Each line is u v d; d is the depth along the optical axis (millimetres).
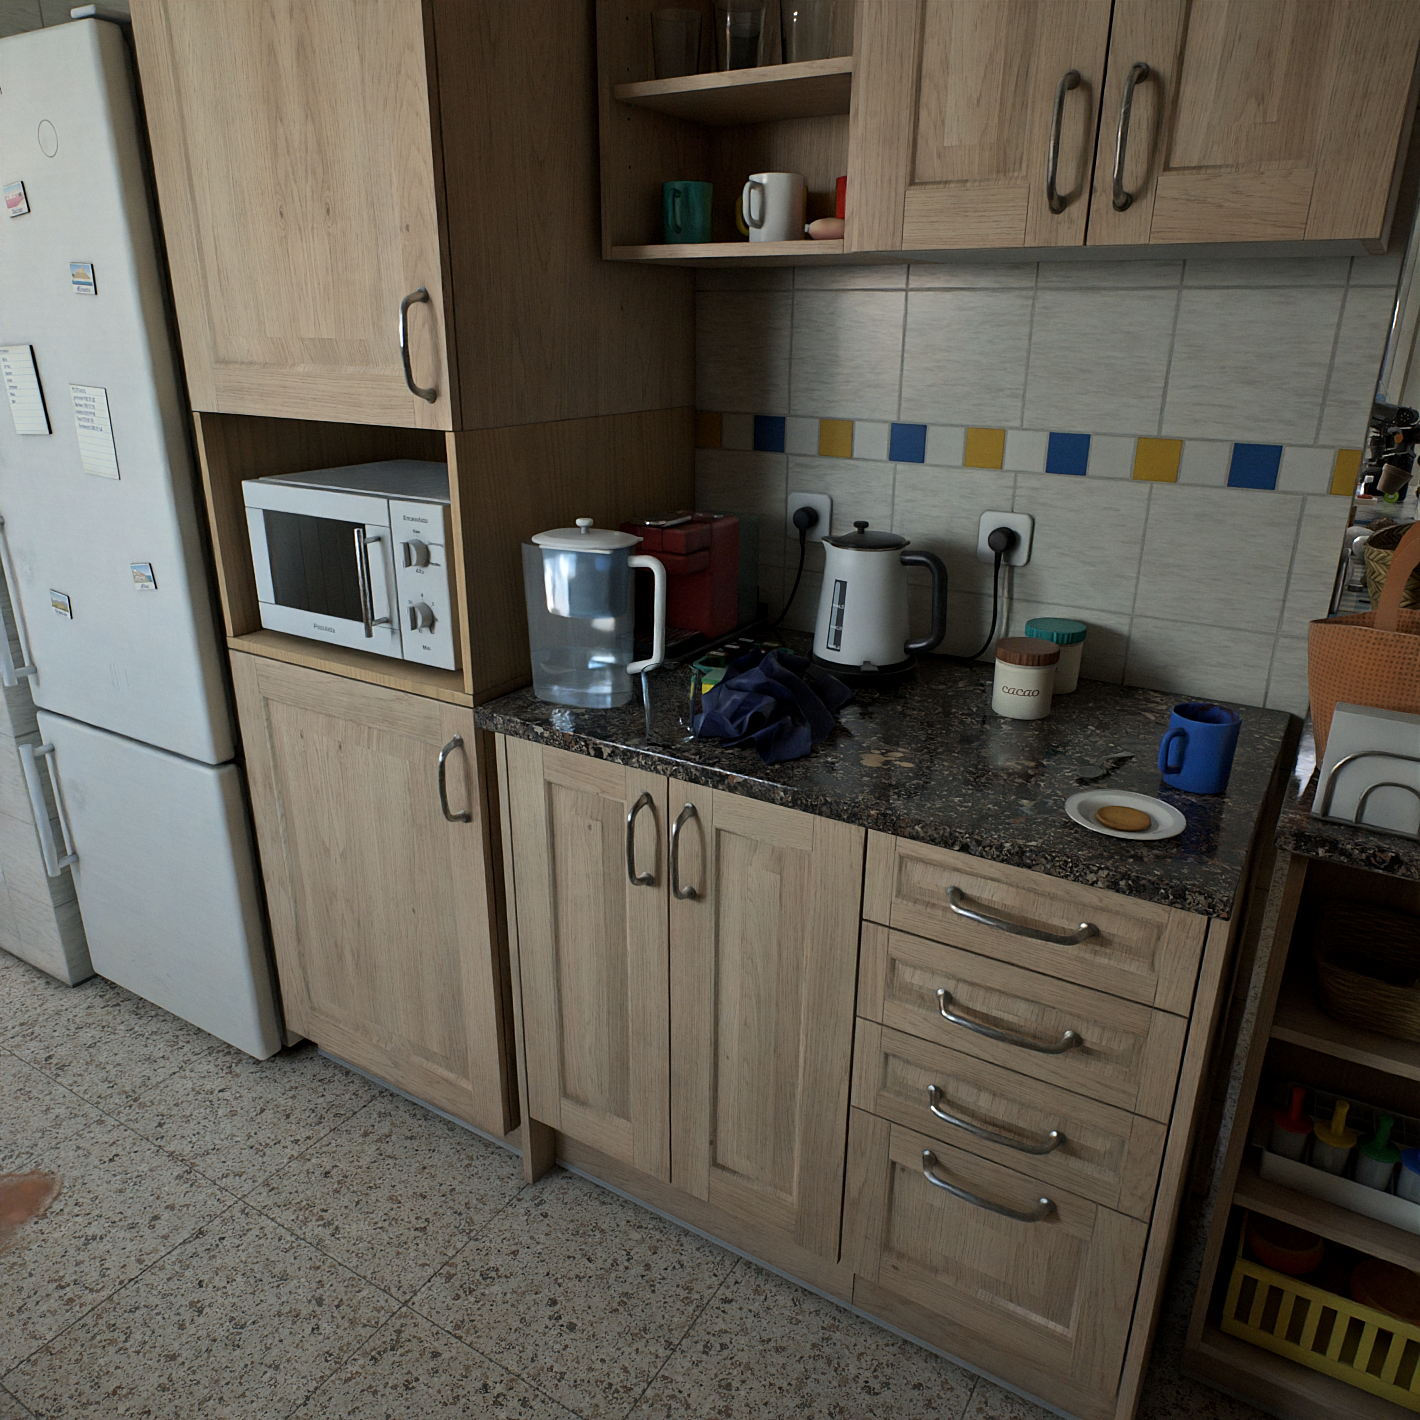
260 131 1485
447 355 1426
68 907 2404
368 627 1664
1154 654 1659
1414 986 1306
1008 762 1391
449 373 1435
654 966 1584
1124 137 1165
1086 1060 1261
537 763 1588
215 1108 2084
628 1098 1713
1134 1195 1273
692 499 2004
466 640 1566
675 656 1742
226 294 1618
